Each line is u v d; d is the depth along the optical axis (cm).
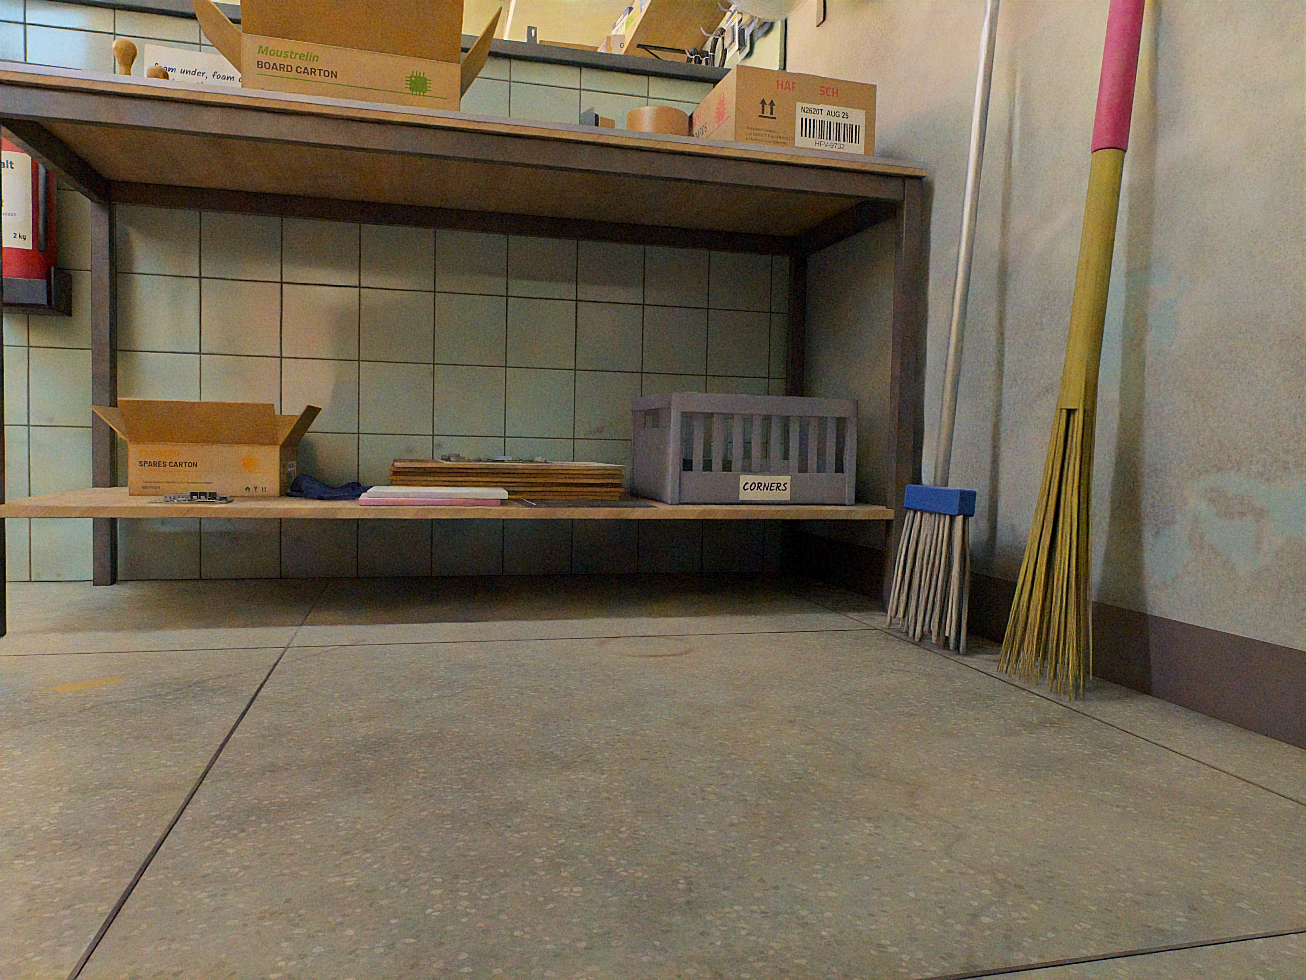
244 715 96.5
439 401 196.3
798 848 67.3
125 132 146.1
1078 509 111.5
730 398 163.5
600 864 64.1
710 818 72.4
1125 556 116.8
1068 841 69.6
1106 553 120.0
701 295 209.4
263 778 78.8
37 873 60.9
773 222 195.0
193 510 134.9
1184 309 108.2
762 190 170.9
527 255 199.3
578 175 164.0
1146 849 68.5
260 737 89.5
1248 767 87.2
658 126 150.3
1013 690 113.7
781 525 217.0
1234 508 101.2
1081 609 109.7
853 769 84.3
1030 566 116.9
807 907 58.7
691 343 209.4
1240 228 100.9
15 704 98.5
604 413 205.2
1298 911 59.6
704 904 58.8
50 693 103.0
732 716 100.0
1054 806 76.5
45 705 98.4
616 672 118.2
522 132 142.6
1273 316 96.8
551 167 146.0
